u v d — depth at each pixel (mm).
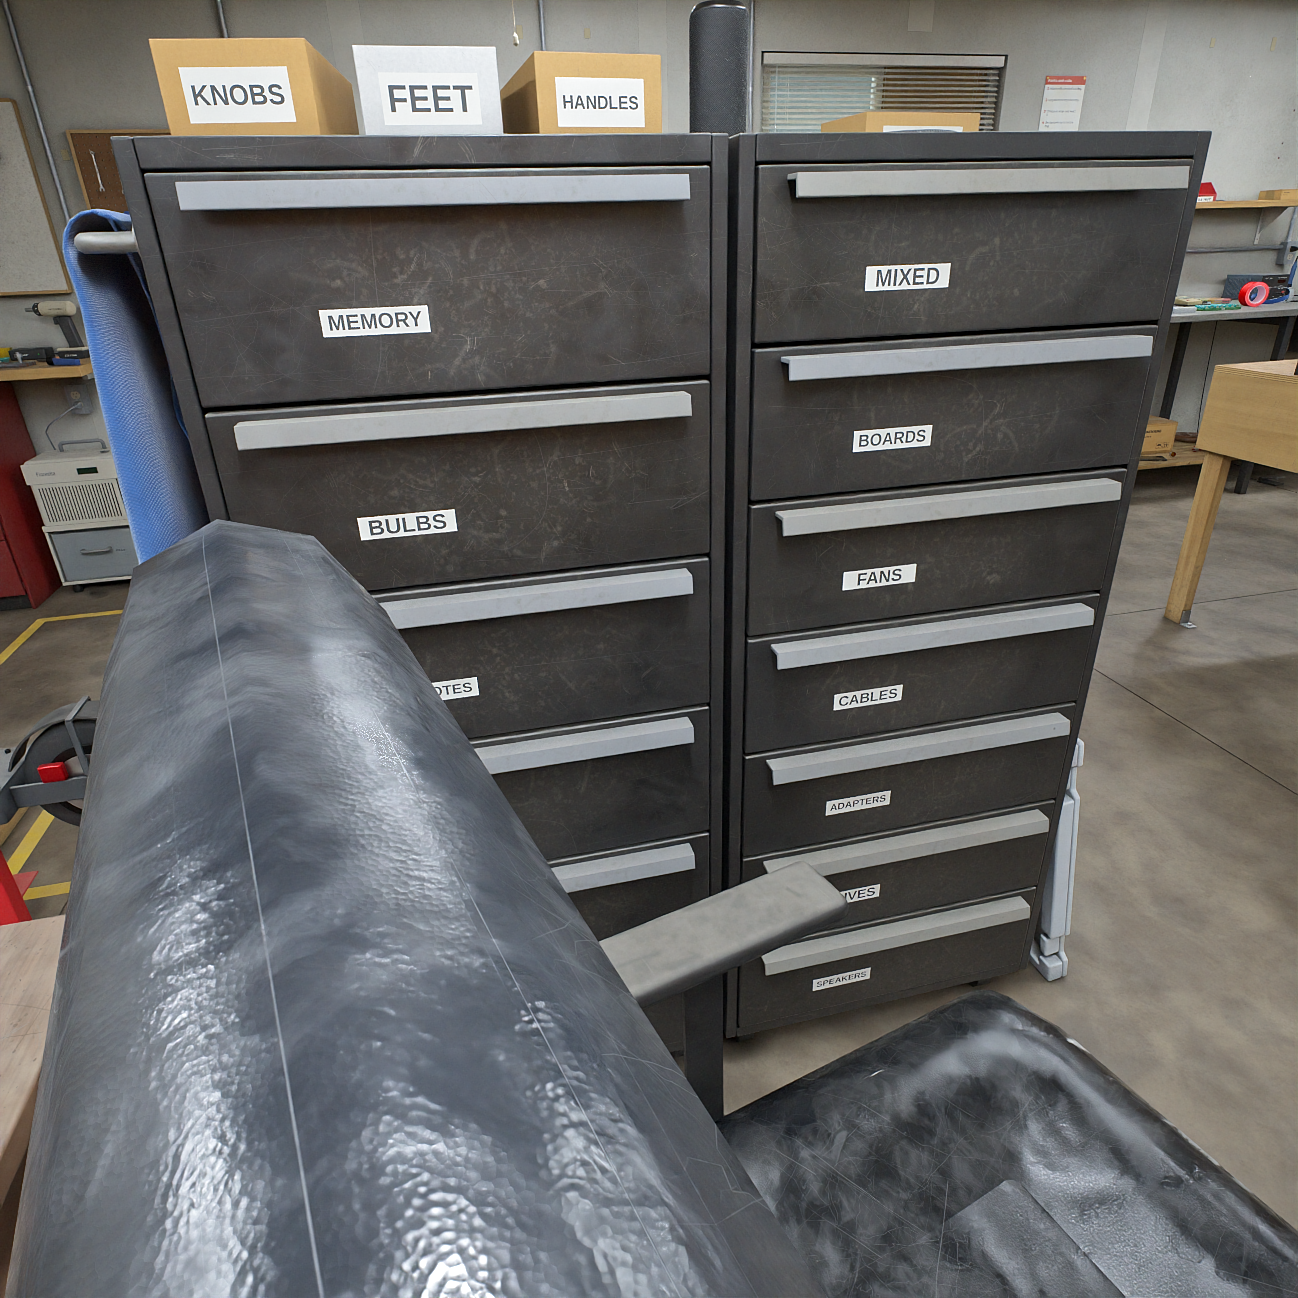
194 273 753
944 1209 736
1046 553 1103
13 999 645
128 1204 104
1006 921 1347
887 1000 1410
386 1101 108
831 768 1131
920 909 1340
